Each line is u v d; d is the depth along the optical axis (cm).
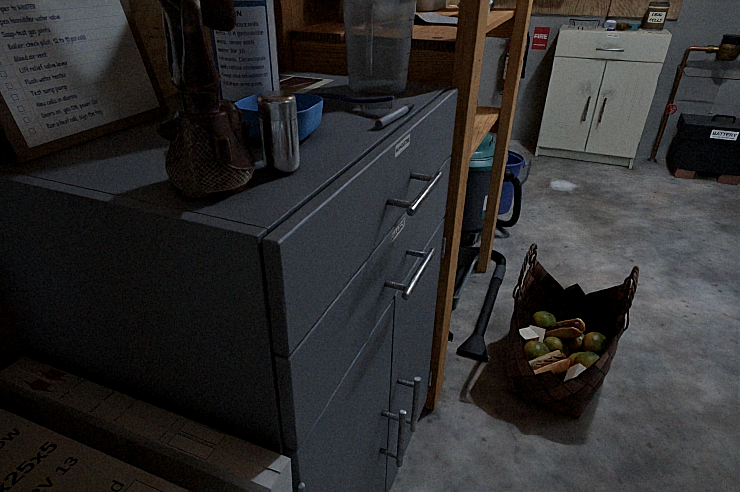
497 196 181.5
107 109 63.8
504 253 211.6
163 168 54.2
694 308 179.6
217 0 41.6
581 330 149.1
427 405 136.9
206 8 41.2
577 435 130.8
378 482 96.7
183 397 57.5
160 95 71.4
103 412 57.0
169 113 73.2
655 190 271.9
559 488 117.7
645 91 277.2
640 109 282.1
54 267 55.3
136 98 67.7
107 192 48.5
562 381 139.5
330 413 61.9
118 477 50.0
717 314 176.8
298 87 87.7
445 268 113.9
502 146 172.3
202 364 53.0
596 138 297.7
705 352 159.5
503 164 175.8
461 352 156.4
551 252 212.8
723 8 272.2
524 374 134.5
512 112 168.3
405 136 67.5
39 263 56.0
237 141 47.3
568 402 131.6
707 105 294.8
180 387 56.8
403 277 82.3
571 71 286.5
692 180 284.9
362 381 72.2
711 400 142.1
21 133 54.6
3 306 64.0
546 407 136.9
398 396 97.9
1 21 52.9
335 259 53.1
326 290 52.6
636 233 228.6
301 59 106.6
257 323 46.4
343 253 55.0
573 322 149.0
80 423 60.7
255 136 60.7
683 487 118.6
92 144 60.7
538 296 166.5
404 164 69.7
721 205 256.0
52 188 49.2
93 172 52.9
